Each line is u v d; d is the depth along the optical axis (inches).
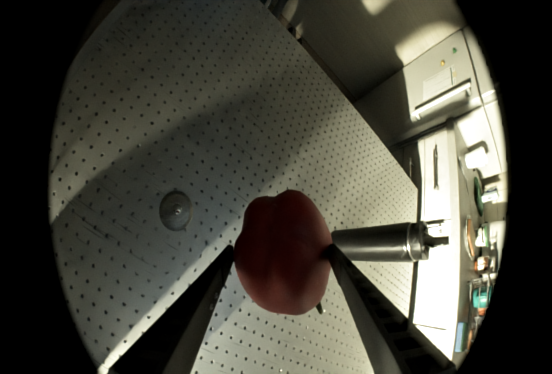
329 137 27.59
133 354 2.56
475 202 40.42
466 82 37.45
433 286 32.63
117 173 14.58
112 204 14.11
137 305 13.92
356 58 65.05
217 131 19.78
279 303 5.83
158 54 17.52
